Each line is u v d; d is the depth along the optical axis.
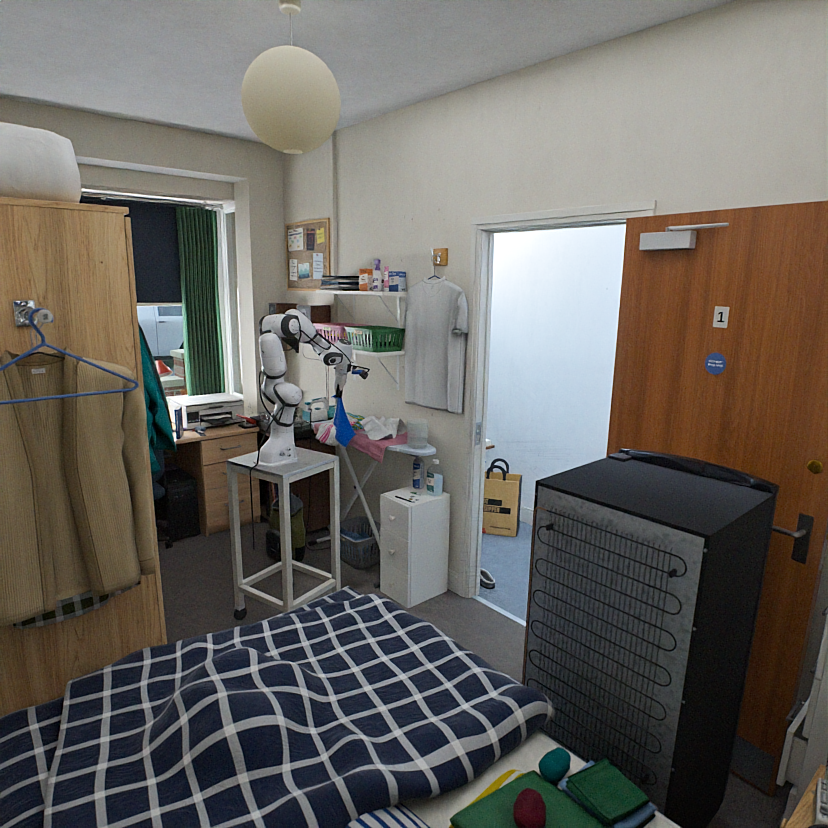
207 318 4.394
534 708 1.548
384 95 2.997
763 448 1.896
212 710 1.408
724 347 1.965
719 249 1.941
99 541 1.593
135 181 3.772
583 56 2.355
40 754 1.422
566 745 1.752
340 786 1.264
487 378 3.082
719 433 2.013
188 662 1.742
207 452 3.922
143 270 4.129
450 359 3.073
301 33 2.260
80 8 2.044
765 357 1.859
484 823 1.238
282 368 2.765
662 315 2.140
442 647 1.832
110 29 2.221
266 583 3.441
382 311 3.571
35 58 2.506
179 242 4.168
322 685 1.639
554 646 1.744
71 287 1.583
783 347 1.811
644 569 1.478
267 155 4.090
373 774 1.294
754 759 2.025
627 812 1.290
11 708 1.657
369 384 3.771
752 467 1.932
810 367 1.754
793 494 1.834
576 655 1.709
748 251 1.865
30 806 1.269
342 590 2.262
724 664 1.626
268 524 4.295
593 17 2.075
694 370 2.063
